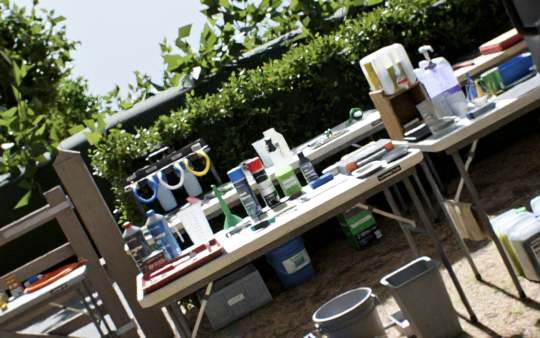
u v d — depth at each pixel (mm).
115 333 5805
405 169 3407
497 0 6299
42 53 47654
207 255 3293
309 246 6168
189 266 3293
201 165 6019
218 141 6033
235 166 6022
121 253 5755
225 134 6025
